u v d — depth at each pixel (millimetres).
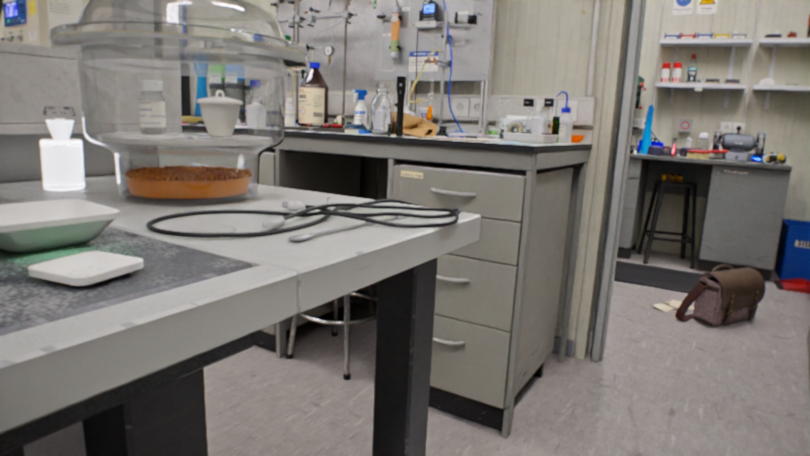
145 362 247
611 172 2252
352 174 2498
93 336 223
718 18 4082
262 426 1709
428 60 2032
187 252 365
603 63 2105
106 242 381
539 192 1684
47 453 804
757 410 1925
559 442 1694
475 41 2226
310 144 1943
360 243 416
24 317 236
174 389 339
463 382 1749
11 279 287
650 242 4081
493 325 1661
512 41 2284
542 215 1751
